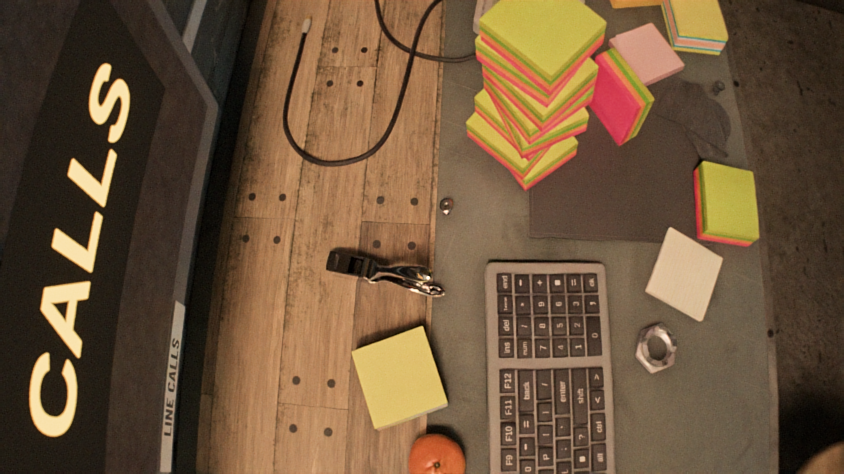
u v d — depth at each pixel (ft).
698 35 2.370
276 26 2.521
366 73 2.432
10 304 0.717
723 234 2.121
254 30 2.524
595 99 2.300
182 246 1.401
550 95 1.673
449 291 2.155
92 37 0.902
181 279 1.399
